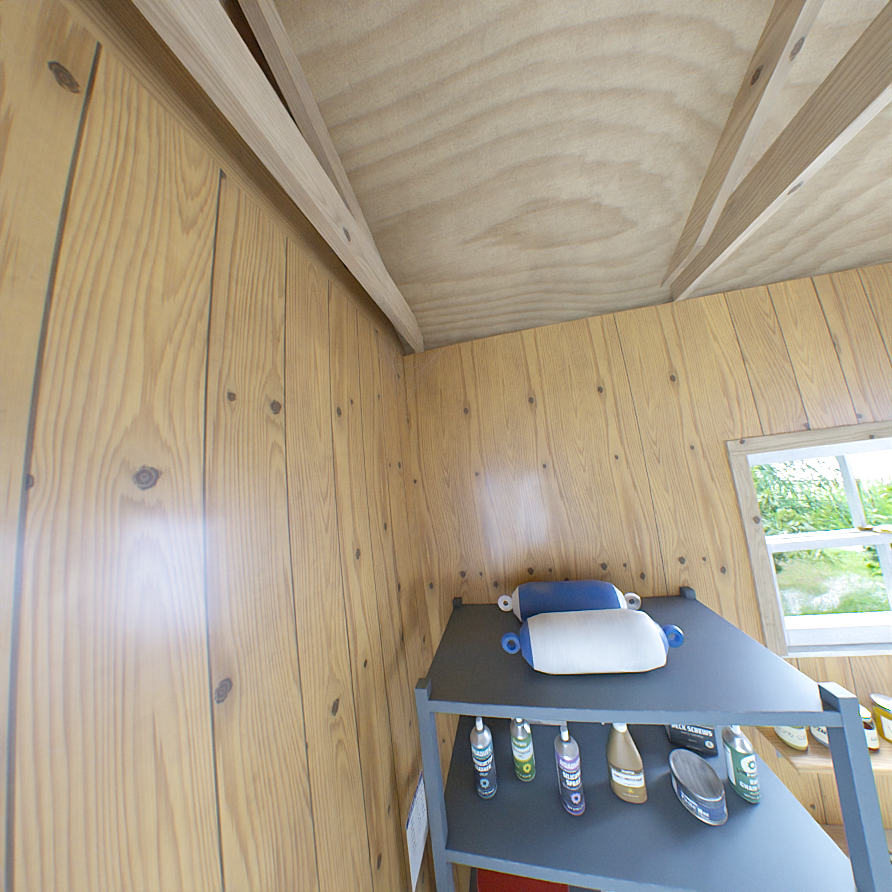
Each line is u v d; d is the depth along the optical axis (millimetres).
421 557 1063
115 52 269
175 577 282
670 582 862
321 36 490
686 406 904
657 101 570
